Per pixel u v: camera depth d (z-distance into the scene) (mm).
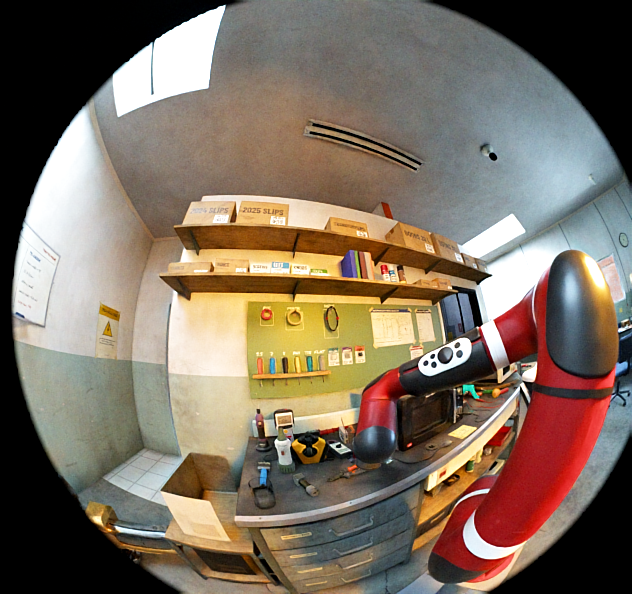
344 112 952
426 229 2640
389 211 2078
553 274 87
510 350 197
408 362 357
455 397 758
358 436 324
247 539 311
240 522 236
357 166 1556
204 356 958
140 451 1011
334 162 1498
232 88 541
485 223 2293
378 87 691
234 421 913
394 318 1481
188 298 971
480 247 3429
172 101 383
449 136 1038
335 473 558
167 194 1318
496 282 3451
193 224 860
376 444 291
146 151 679
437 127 977
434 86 563
